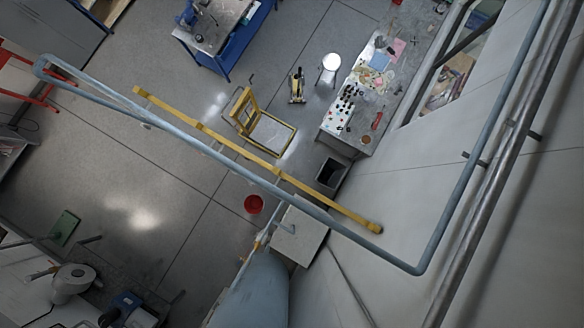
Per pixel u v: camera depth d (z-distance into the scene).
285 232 2.503
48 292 2.785
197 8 2.829
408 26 2.894
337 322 1.374
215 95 3.677
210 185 3.489
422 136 1.669
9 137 3.402
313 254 2.471
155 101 1.679
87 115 3.647
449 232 0.930
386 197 1.688
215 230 3.401
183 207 3.448
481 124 1.106
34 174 3.526
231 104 3.656
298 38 3.800
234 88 3.691
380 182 1.967
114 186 3.495
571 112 0.713
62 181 3.509
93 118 3.639
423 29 2.888
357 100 2.769
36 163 3.549
